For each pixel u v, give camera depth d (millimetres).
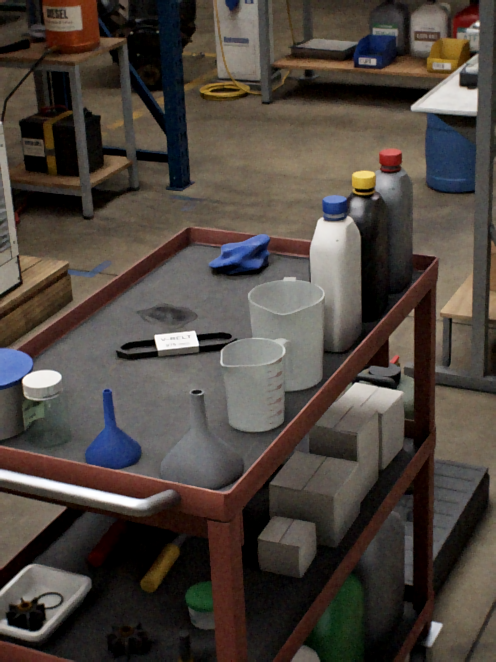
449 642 2810
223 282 2363
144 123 6606
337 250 2005
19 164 5603
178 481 1729
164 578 2128
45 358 2110
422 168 5747
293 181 5667
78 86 5130
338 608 2274
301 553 2094
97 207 5477
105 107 6920
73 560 2187
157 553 2194
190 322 2211
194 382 2009
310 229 5124
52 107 5523
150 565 2163
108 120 6687
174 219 5300
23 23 9027
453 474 3236
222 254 2404
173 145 5563
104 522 2287
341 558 2156
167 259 2479
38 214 5431
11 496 3431
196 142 6263
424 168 5745
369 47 6773
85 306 2241
